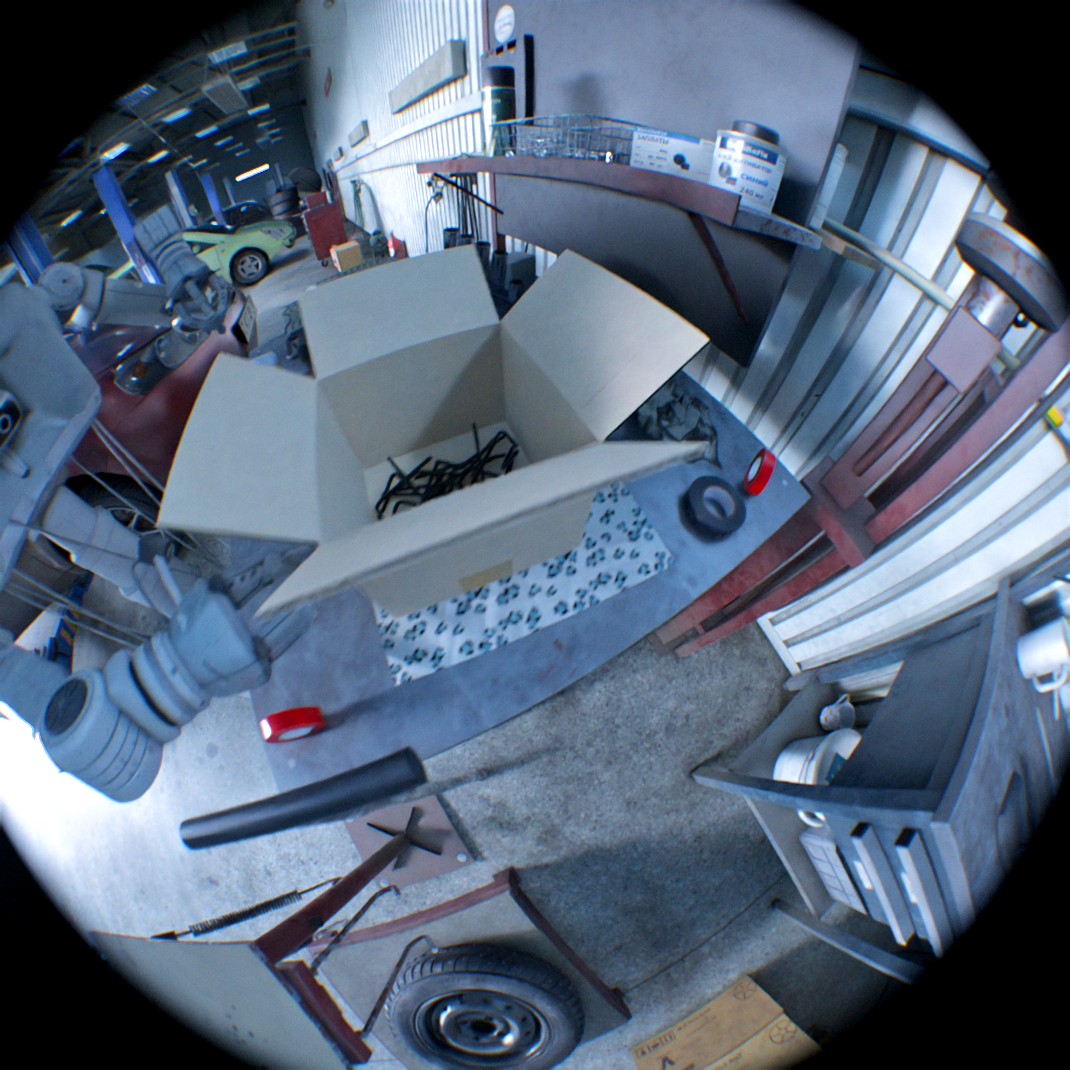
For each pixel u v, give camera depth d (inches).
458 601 12.08
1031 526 7.01
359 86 58.64
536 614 11.80
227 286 46.16
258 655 6.60
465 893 26.12
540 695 10.50
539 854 28.93
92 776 2.55
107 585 43.58
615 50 7.64
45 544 21.87
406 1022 10.65
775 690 36.94
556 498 4.41
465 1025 11.36
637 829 29.92
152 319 14.22
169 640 5.42
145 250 8.13
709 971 17.26
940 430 11.33
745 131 5.61
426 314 10.74
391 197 96.44
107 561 13.88
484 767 34.46
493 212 29.90
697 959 18.77
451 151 47.78
